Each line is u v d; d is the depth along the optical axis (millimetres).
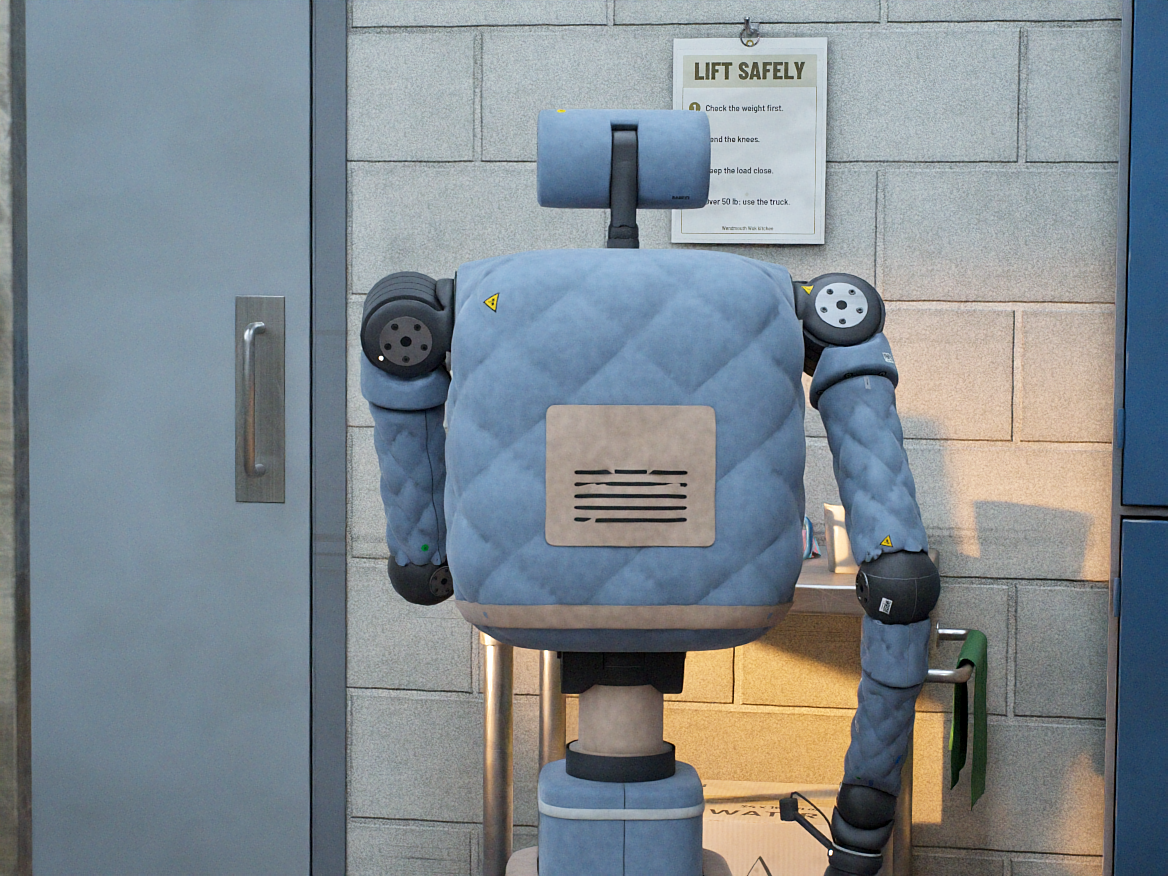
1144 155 3314
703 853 3145
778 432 2905
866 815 3074
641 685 3013
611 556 2879
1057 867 3887
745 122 3881
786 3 3874
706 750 3979
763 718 3958
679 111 3072
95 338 4121
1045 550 3857
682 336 2879
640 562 2883
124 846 4173
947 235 3852
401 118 4002
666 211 3932
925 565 2931
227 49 4045
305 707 4096
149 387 4109
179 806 4150
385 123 4008
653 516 2875
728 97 3884
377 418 3080
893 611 2924
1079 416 3833
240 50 4041
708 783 3842
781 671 3947
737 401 2882
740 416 2884
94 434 4133
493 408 2881
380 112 4008
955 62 3832
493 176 3980
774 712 3954
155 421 4111
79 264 4118
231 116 4051
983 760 3705
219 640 4116
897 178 3861
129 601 4141
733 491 2883
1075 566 3850
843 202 3879
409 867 4086
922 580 2921
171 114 4070
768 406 2891
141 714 4151
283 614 4093
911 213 3860
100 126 4094
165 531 4121
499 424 2881
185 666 4131
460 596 2961
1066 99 3804
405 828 4082
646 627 2897
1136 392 3337
